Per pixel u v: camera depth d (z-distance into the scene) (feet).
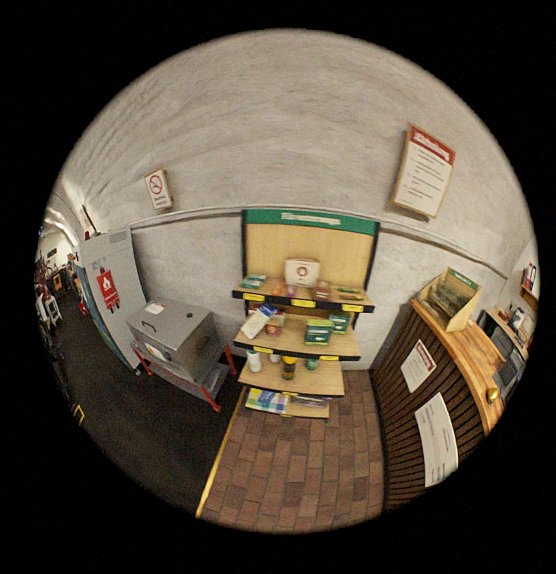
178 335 2.304
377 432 2.276
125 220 2.898
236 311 4.081
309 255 2.452
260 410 2.834
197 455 1.526
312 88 0.891
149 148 1.451
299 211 2.178
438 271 2.653
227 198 2.489
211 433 2.257
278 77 0.752
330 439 2.374
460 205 1.450
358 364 4.373
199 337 2.719
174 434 1.818
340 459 1.778
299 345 2.337
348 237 2.246
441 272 2.643
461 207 1.465
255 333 2.396
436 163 1.106
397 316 3.484
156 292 4.452
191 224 2.948
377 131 1.227
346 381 4.095
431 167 1.207
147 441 1.153
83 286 1.696
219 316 4.305
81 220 2.508
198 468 1.173
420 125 0.795
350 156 1.700
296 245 2.417
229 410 3.026
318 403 2.876
